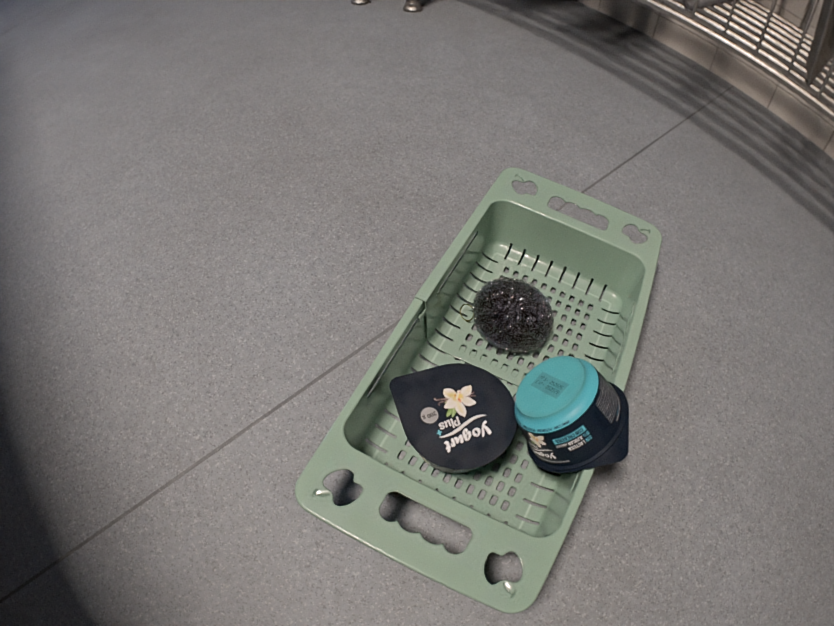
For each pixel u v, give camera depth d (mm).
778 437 514
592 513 475
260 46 1004
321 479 416
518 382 553
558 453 427
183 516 463
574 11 1184
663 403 545
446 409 471
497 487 493
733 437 517
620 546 453
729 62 996
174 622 399
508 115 850
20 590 389
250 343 581
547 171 765
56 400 525
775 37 704
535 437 431
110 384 542
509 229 637
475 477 499
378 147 786
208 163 765
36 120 887
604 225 703
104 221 695
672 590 422
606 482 493
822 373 565
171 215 699
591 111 877
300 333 590
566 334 589
